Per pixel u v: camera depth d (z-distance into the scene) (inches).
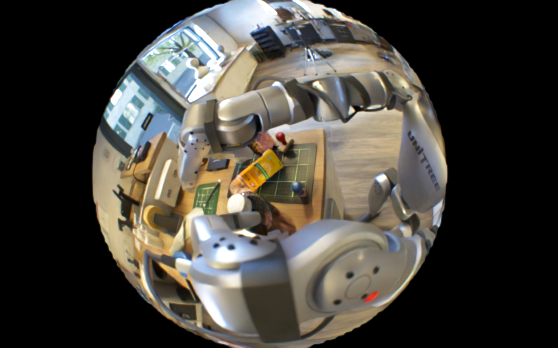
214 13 66.47
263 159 17.72
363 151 51.37
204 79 74.73
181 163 9.61
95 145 21.92
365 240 2.34
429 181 6.43
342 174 51.97
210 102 7.62
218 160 24.51
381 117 52.23
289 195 17.73
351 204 46.62
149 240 21.20
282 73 94.24
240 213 8.99
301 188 15.12
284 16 39.66
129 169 31.32
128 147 49.54
